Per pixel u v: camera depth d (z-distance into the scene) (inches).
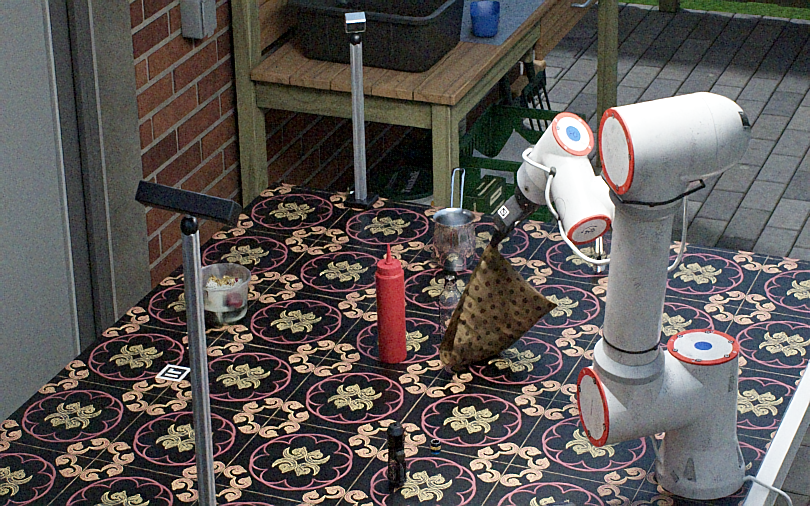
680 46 304.48
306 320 155.13
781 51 300.24
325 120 216.38
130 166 180.62
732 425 130.81
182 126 186.12
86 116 178.37
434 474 134.62
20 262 173.71
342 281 160.98
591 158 267.09
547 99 262.48
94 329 185.56
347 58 192.06
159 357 150.54
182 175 187.08
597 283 159.24
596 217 133.72
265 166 197.68
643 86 289.50
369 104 189.30
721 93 286.02
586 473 134.18
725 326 152.15
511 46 197.85
